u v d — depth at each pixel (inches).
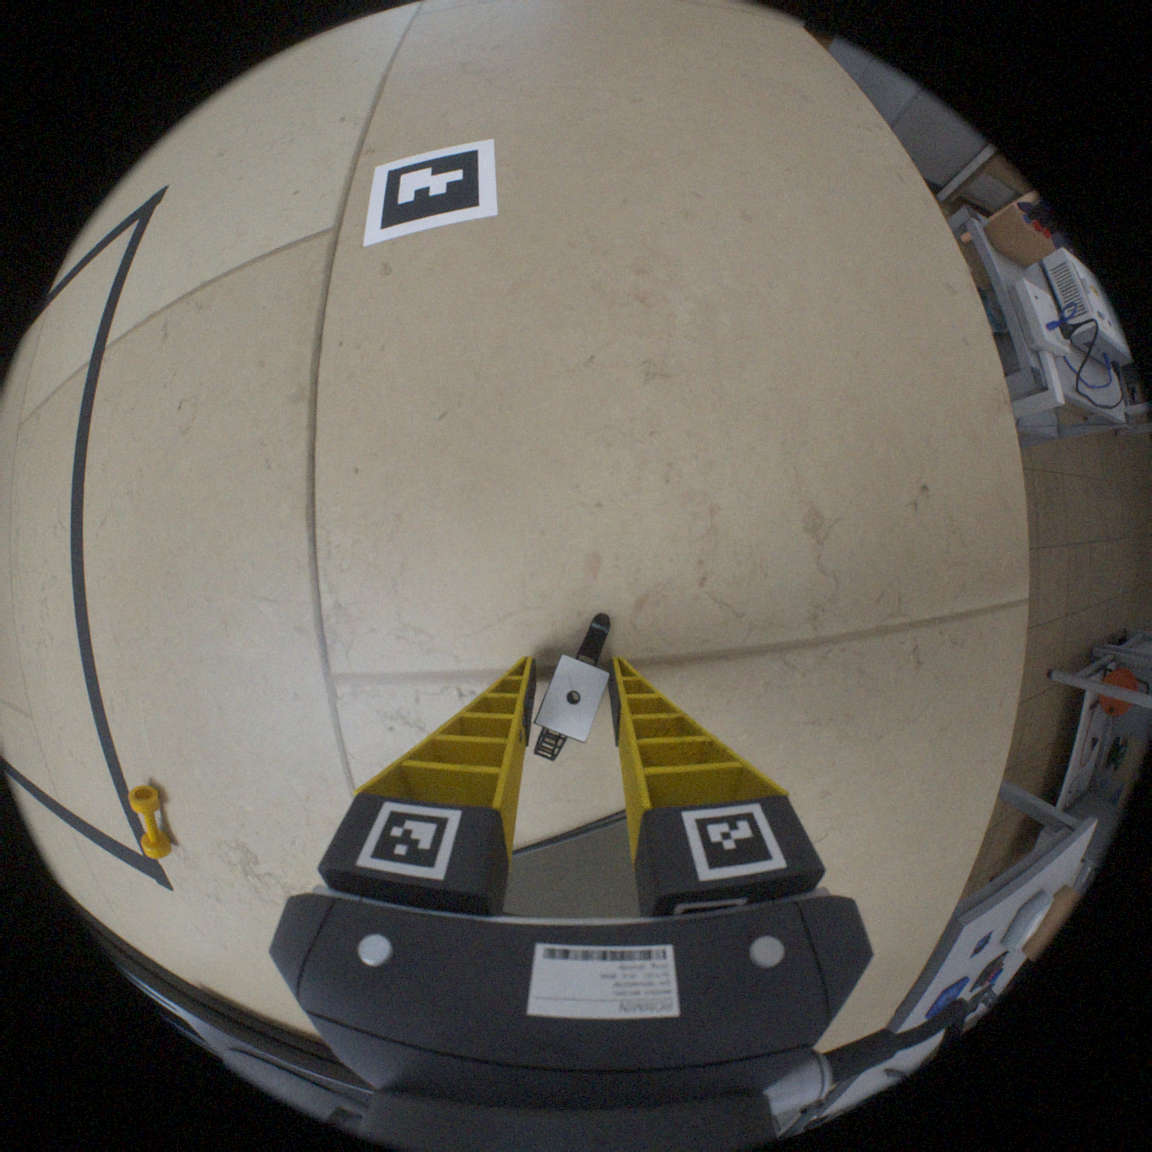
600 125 6.05
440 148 6.10
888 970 7.09
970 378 6.26
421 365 6.39
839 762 6.69
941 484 6.40
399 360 6.39
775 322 6.30
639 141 6.07
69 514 6.57
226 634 6.66
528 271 6.29
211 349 6.36
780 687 6.62
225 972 7.34
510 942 1.98
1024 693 43.27
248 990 7.37
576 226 6.23
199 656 6.69
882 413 6.35
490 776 3.73
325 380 6.41
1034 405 19.24
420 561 6.56
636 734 4.74
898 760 6.69
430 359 6.39
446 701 6.67
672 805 3.86
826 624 6.56
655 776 3.73
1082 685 34.64
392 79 5.88
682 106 5.97
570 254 6.27
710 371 6.36
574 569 6.54
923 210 6.00
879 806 6.74
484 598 6.58
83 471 6.49
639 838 3.29
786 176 6.07
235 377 6.40
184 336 6.34
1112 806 28.15
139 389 6.40
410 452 6.47
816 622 6.56
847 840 6.78
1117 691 26.88
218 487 6.51
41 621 6.76
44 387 6.35
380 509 6.52
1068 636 42.73
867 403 6.35
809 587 6.53
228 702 6.73
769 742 6.67
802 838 2.73
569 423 6.43
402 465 6.48
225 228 6.17
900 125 27.07
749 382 6.37
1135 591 42.02
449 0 5.46
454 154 6.10
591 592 6.56
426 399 6.42
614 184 6.16
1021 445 35.00
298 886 6.96
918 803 6.75
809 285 6.24
